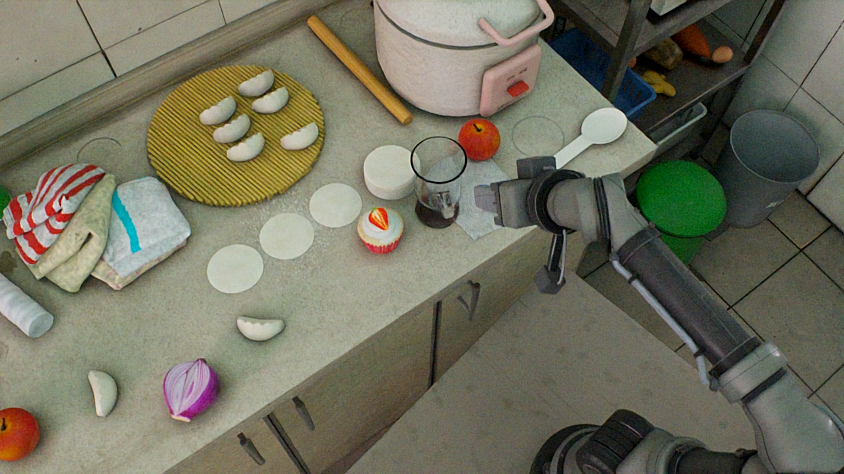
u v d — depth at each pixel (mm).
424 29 1033
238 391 980
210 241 1087
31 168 1140
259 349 1009
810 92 1897
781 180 2031
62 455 932
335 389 1233
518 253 1295
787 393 581
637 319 1917
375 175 1111
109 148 1161
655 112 1712
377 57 1268
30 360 991
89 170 1097
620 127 1204
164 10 1131
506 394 1137
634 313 1925
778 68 1946
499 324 1193
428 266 1077
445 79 1109
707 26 1853
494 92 1117
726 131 2222
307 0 1280
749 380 583
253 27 1250
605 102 1235
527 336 1184
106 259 1036
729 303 1947
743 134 1995
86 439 943
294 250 1081
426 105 1178
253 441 1173
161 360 997
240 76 1224
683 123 2071
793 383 586
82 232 1001
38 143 1148
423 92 1151
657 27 1322
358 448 1738
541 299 1216
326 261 1076
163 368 992
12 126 1111
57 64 1080
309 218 1110
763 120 1950
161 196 1067
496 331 1187
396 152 1132
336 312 1038
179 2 1137
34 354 995
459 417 1118
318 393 1193
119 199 1060
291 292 1051
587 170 1167
